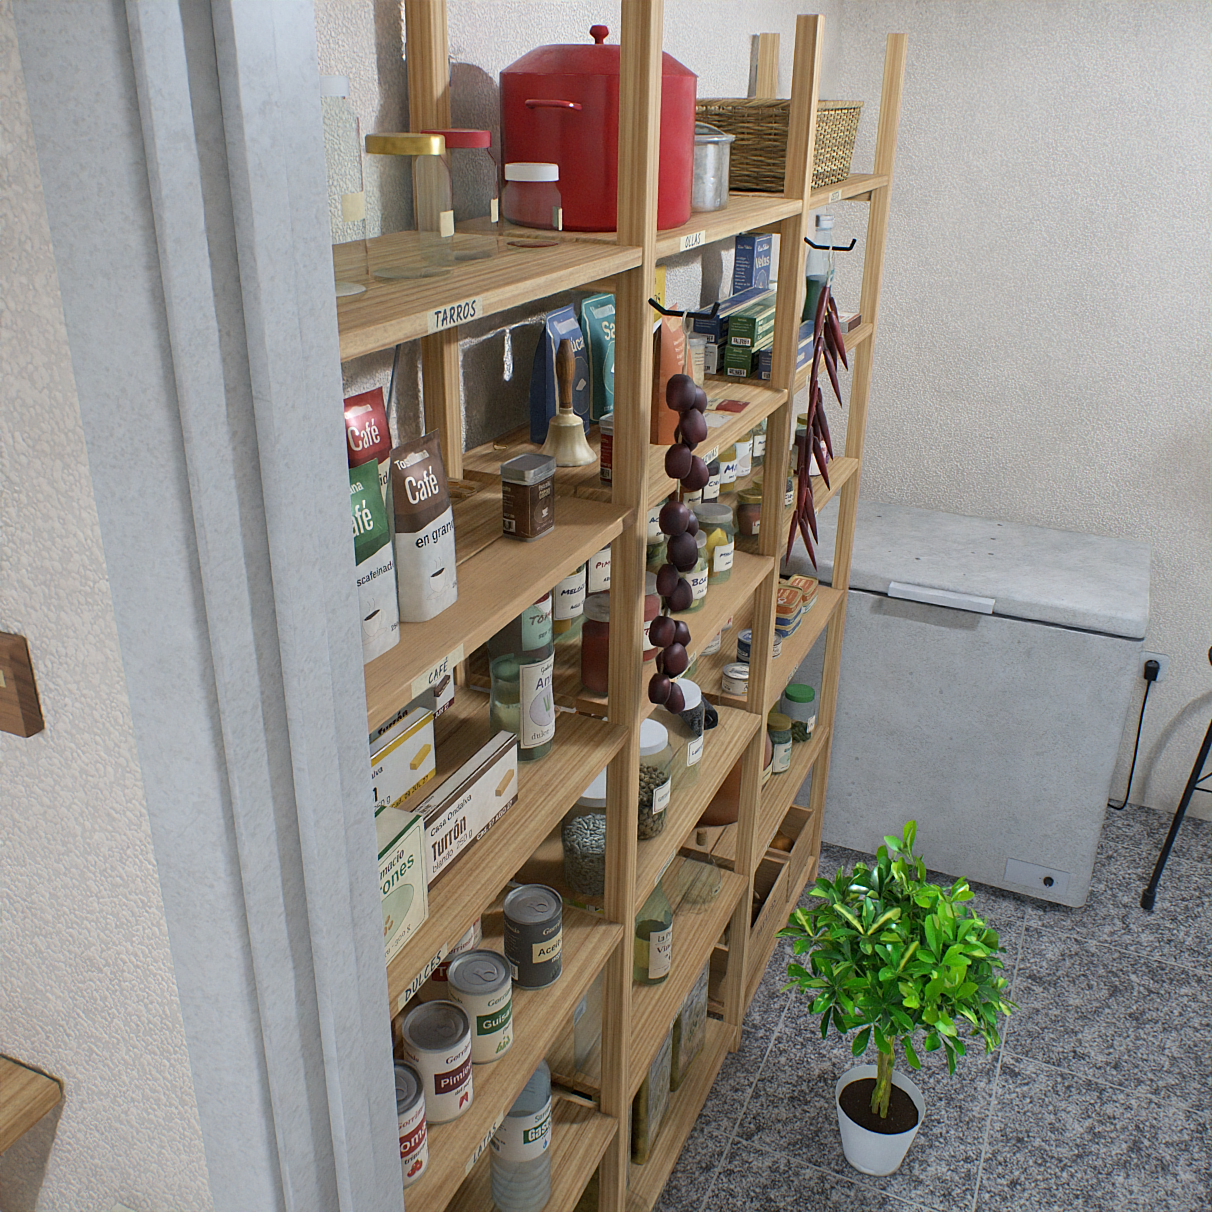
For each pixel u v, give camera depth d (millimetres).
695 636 1754
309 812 685
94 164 505
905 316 3195
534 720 1394
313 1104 767
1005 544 2993
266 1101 726
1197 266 2868
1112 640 2645
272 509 611
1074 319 3024
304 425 613
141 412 548
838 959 1985
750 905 2384
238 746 630
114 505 575
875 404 3317
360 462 1194
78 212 517
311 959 733
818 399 1954
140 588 589
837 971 1939
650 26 1183
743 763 2241
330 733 687
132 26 487
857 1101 2263
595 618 1537
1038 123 2897
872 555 2907
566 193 1358
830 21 2897
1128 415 3054
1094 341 3024
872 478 3399
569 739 1474
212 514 579
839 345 1888
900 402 3286
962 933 2013
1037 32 2828
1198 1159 2292
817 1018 2620
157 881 697
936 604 2799
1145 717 3324
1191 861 3178
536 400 1600
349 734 727
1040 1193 2215
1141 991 2717
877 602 2846
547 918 1477
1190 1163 2283
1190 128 2771
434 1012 1331
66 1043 809
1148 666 3228
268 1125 733
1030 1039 2573
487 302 984
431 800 1190
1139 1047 2558
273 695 650
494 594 1146
